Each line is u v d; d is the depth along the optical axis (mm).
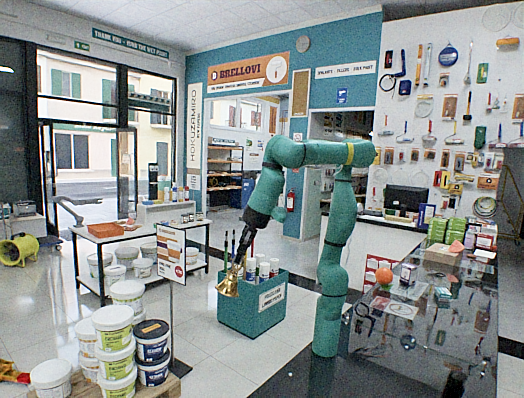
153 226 3788
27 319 2895
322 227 4116
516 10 3765
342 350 1116
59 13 5507
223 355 2617
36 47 5361
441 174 4568
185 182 8414
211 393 2171
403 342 1179
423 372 1002
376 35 4956
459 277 1911
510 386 2303
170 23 6054
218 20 5841
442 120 4511
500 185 7525
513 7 3790
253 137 10519
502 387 2295
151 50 7129
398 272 1961
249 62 6628
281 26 5981
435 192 4680
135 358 1988
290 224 6424
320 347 1059
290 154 752
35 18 5217
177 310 3330
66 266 4313
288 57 6020
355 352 1082
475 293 1669
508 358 2675
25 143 5491
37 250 4415
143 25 6183
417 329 1278
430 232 2822
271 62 6279
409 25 4629
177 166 8249
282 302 3173
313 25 5619
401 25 4700
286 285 3185
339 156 883
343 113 6994
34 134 5537
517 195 7317
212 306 3472
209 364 2488
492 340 1199
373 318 1361
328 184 6776
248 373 2410
